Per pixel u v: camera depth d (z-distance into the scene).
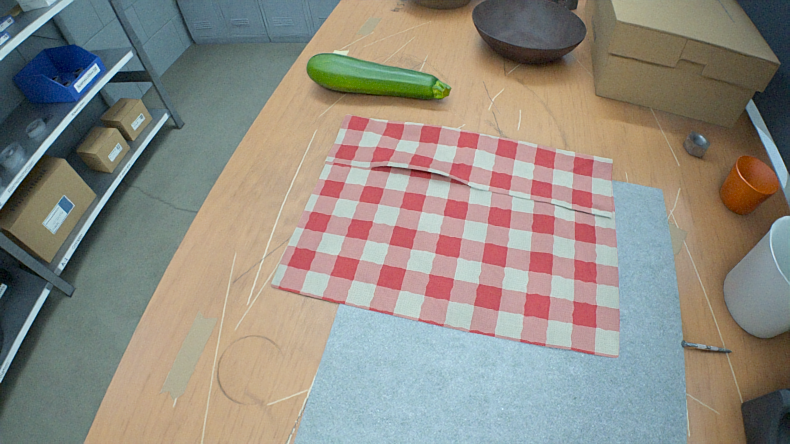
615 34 0.431
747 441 0.251
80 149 1.539
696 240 0.373
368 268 0.389
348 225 0.421
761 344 0.298
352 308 0.368
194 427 0.312
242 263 0.408
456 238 0.400
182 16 2.352
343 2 0.736
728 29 0.404
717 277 0.345
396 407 0.313
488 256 0.385
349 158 0.475
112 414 0.319
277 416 0.316
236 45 2.399
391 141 0.481
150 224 1.594
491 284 0.368
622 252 0.373
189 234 0.436
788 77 0.409
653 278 0.353
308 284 0.385
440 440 0.294
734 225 0.377
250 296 0.384
